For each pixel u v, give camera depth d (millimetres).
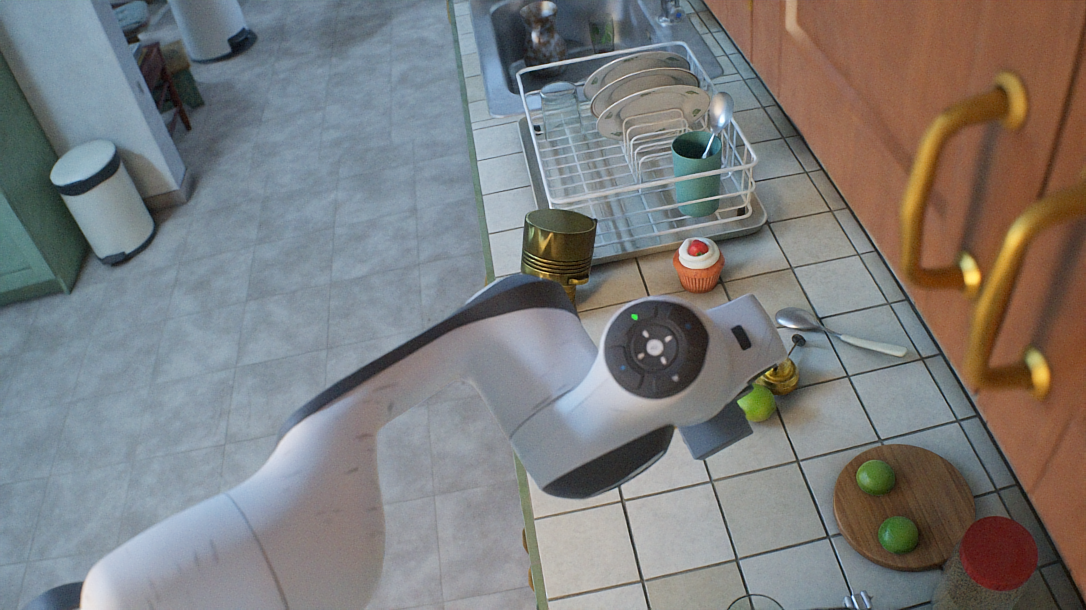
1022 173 308
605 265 1293
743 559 920
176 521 465
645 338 560
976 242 357
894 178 430
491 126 1623
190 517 466
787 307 1172
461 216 2915
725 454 1021
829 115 502
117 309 2841
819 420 1035
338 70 3871
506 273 1311
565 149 1522
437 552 1997
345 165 3261
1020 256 267
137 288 2909
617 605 901
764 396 1020
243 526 461
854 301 1168
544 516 997
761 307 696
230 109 3775
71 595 502
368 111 3539
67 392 2574
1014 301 334
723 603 884
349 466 514
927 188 323
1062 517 319
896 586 862
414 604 1904
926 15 355
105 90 2863
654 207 1369
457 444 2222
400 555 2003
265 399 2432
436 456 2203
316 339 2582
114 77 2835
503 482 2117
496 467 2153
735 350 682
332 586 471
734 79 1629
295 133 3506
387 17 4227
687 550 937
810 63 514
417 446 2235
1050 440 322
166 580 430
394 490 2143
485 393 636
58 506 2238
